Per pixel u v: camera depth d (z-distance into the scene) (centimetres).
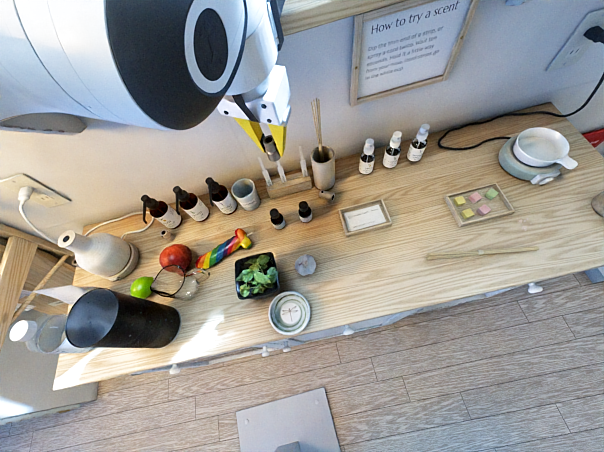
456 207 62.6
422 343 123.8
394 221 64.1
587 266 53.4
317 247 64.5
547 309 121.4
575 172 61.9
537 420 106.1
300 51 47.3
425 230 61.9
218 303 62.7
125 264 67.2
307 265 58.8
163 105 13.7
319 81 53.2
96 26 10.7
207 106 15.7
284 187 68.9
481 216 60.8
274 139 37.8
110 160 60.4
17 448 133.3
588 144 64.3
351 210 66.8
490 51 54.8
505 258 56.5
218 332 59.8
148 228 75.3
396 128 69.5
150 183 69.7
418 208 64.5
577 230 56.5
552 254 55.3
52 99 14.8
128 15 10.8
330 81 53.7
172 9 11.4
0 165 55.9
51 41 11.6
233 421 123.0
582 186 60.3
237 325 59.8
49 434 133.7
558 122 68.2
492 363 116.3
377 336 128.1
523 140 62.9
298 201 71.0
